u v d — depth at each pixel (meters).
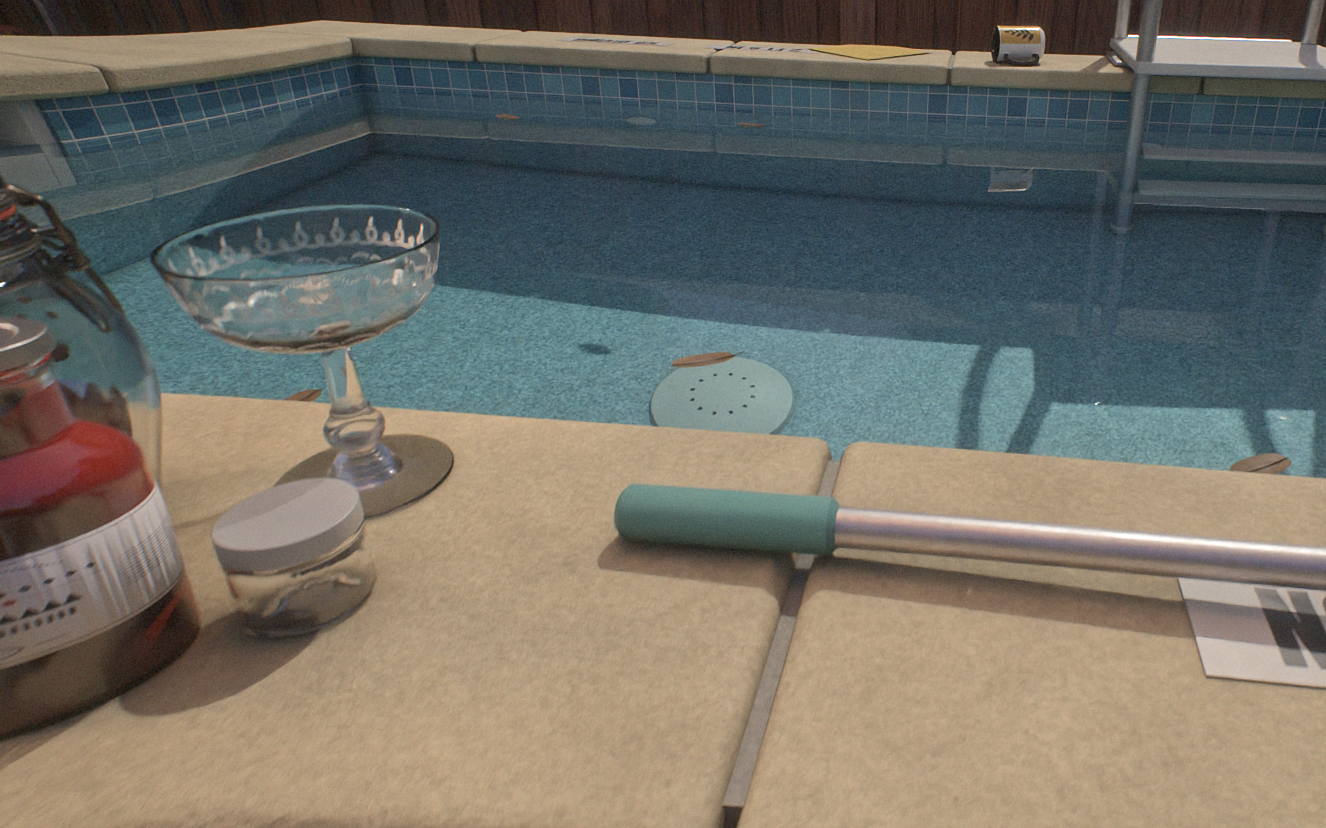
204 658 0.415
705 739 0.376
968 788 0.359
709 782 0.360
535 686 0.400
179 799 0.356
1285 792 0.362
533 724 0.381
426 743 0.372
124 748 0.377
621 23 3.656
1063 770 0.368
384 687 0.398
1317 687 0.412
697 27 3.633
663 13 3.641
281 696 0.394
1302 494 0.553
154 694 0.399
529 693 0.396
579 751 0.370
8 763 0.379
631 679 0.405
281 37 2.255
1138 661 0.423
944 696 0.401
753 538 0.470
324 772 0.361
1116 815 0.350
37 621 0.373
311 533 0.412
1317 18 2.396
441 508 0.516
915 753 0.373
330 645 0.420
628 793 0.353
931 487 0.547
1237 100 2.194
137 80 1.791
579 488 0.537
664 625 0.436
